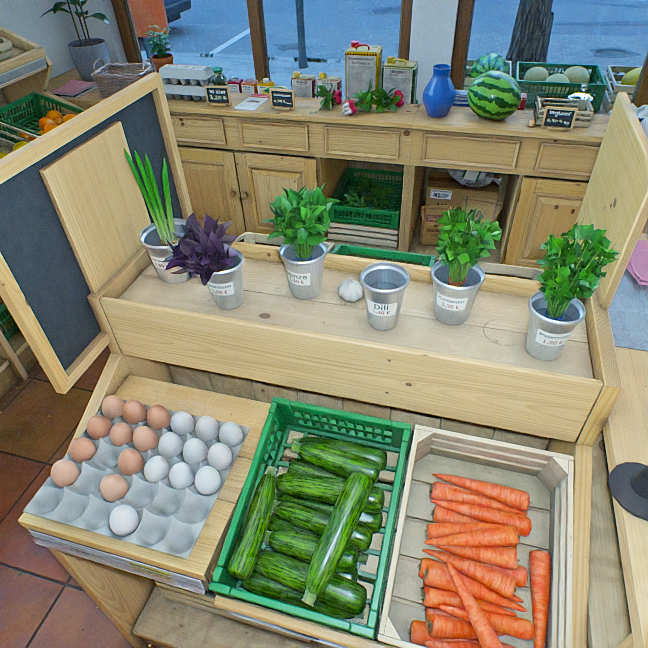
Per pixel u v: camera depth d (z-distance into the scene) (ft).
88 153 2.981
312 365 3.035
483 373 2.701
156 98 3.550
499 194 9.155
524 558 2.789
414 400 2.988
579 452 2.832
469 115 7.103
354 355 2.881
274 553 2.721
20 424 6.383
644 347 3.025
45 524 2.798
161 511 2.787
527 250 7.694
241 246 3.614
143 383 3.557
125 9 9.210
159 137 3.690
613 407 2.711
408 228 8.076
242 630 4.203
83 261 3.080
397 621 2.691
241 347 3.106
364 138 7.321
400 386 2.943
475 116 7.067
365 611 2.754
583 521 2.681
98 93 8.366
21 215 2.644
